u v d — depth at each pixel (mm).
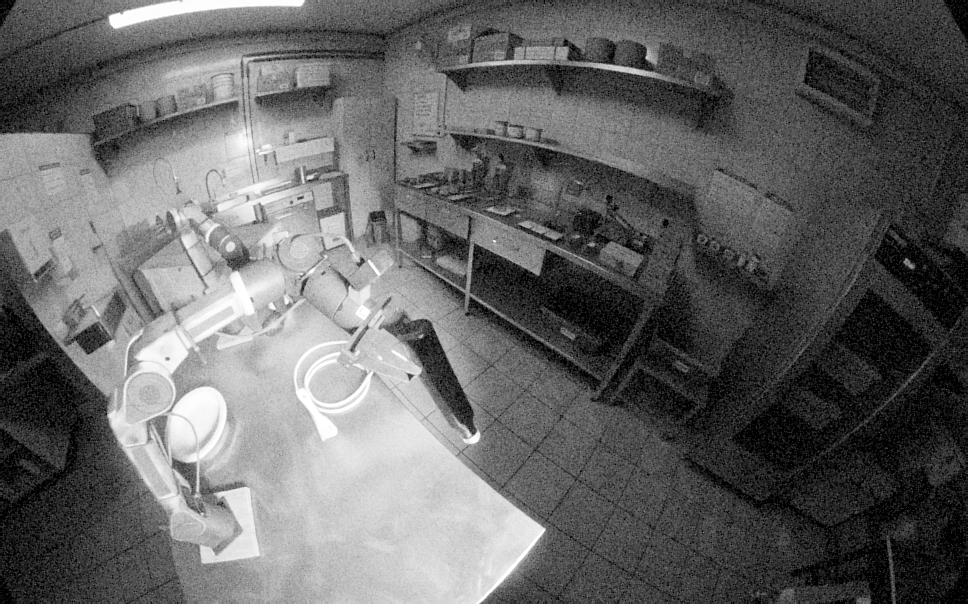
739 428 845
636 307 1821
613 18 951
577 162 1686
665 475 1169
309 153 2269
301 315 761
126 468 509
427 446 503
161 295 967
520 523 385
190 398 404
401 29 2025
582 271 2046
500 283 2227
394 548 323
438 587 276
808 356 533
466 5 1471
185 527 143
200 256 484
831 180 514
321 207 3025
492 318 2237
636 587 668
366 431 507
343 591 236
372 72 2456
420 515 383
